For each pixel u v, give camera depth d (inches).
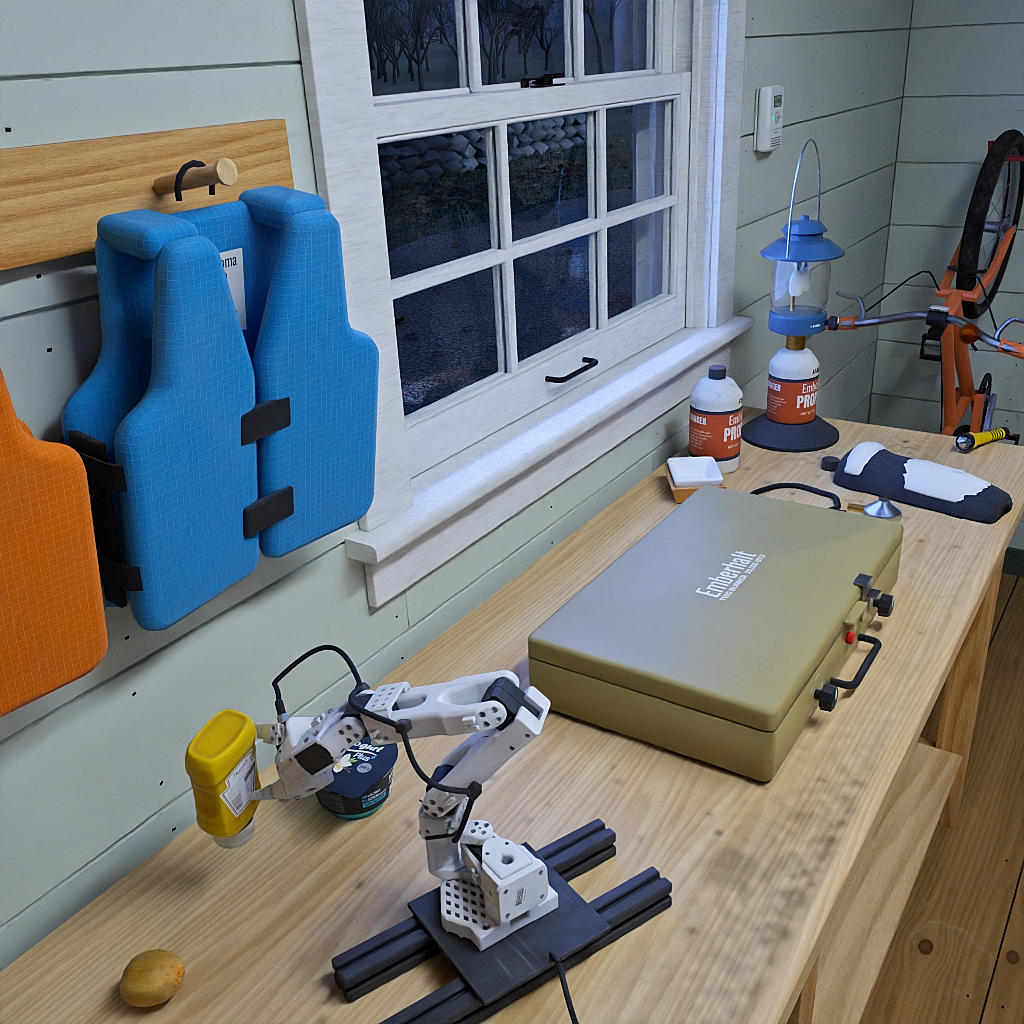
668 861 40.63
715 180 78.34
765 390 98.46
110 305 33.70
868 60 105.10
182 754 44.00
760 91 81.65
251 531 39.52
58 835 39.40
